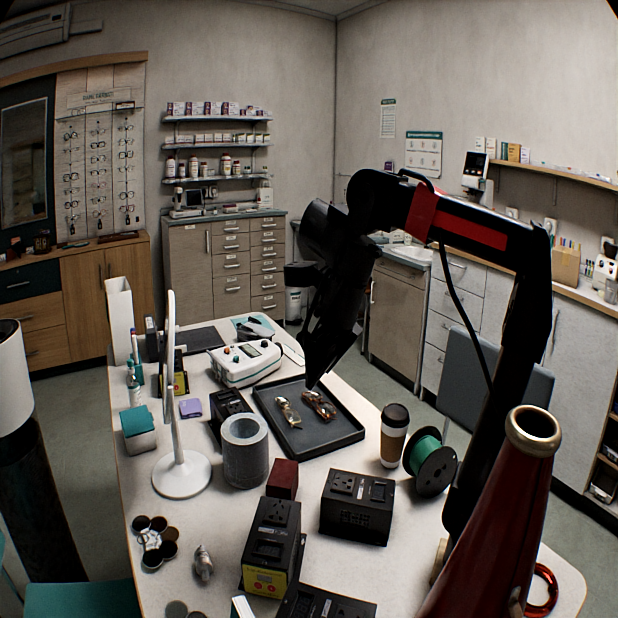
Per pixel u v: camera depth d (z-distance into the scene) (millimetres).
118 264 2709
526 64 1941
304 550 618
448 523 507
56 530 864
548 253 367
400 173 486
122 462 770
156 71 2838
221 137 3168
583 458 1490
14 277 2216
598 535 1345
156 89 2885
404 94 2997
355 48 3447
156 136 3000
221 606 507
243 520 671
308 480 777
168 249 2947
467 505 495
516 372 430
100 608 694
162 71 2867
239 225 3187
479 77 2308
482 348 1129
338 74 3755
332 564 593
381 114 3290
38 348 2443
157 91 2895
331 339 547
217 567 572
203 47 3004
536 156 2038
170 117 2850
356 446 879
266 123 3533
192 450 838
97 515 1536
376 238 3043
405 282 2621
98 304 2681
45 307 2423
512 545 266
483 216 416
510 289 1858
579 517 1493
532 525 260
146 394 1028
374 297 2927
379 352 2948
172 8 2736
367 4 3146
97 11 2361
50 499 856
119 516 1565
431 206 445
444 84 2604
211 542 618
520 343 406
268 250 3391
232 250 3205
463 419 1190
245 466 728
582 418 1499
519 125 2106
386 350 2871
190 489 713
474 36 2254
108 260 2656
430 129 2818
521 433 261
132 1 2513
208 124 3231
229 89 3248
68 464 1796
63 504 1534
